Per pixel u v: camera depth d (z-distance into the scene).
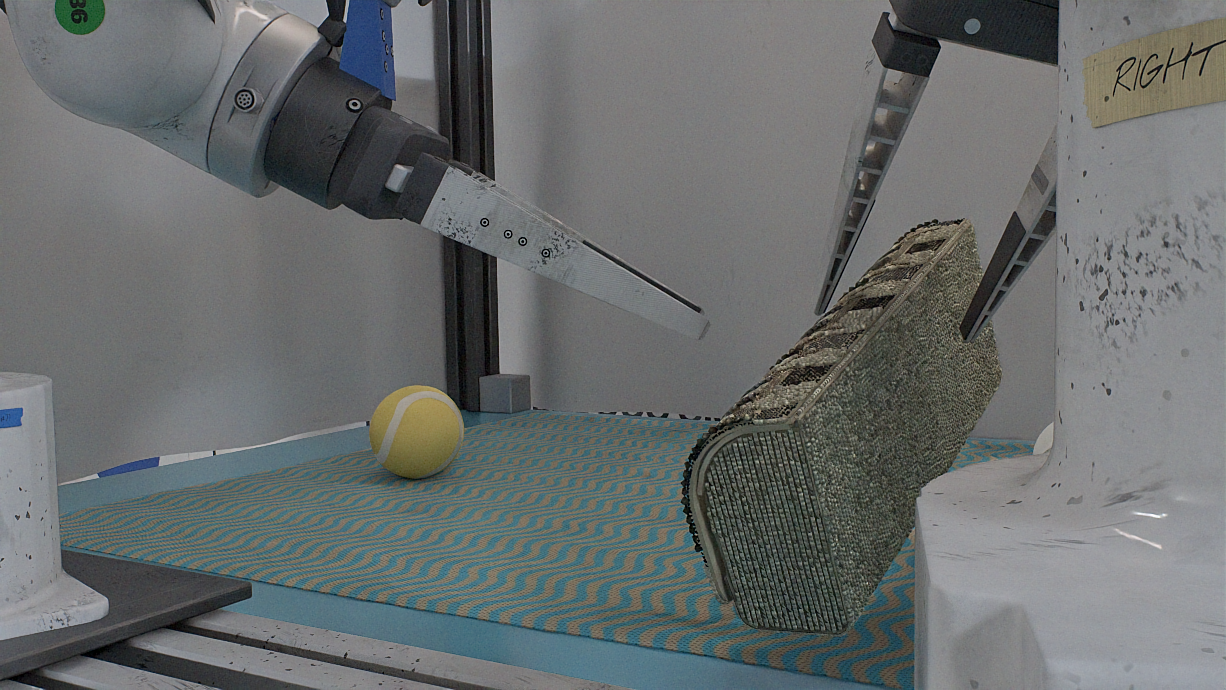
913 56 0.460
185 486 0.870
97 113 0.458
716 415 1.174
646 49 1.185
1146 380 0.170
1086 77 0.179
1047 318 1.011
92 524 0.747
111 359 0.949
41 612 0.388
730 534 0.457
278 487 0.855
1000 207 1.023
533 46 1.261
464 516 0.752
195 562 0.650
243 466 0.948
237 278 1.032
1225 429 0.161
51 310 0.882
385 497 0.814
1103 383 0.178
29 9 0.441
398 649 0.380
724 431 0.438
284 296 1.086
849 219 0.517
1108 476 0.177
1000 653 0.145
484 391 1.240
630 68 1.191
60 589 0.414
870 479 0.472
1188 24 0.161
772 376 0.467
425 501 0.799
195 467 0.947
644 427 1.113
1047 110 1.000
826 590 0.446
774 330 1.139
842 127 1.105
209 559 0.656
